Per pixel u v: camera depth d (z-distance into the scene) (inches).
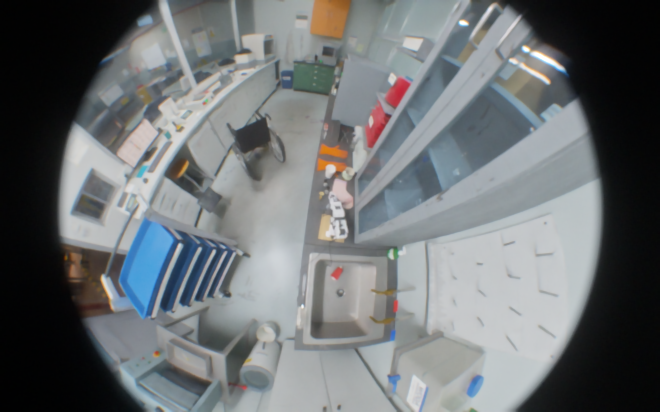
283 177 76.20
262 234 62.58
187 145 39.36
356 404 14.30
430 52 8.76
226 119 60.36
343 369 28.36
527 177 3.53
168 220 19.58
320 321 32.07
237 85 55.26
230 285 50.09
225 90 51.20
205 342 32.72
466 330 10.67
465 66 5.40
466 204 8.40
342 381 22.85
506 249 9.15
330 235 31.07
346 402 15.12
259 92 84.48
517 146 3.56
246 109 76.92
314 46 82.14
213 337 37.21
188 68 31.02
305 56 92.24
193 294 26.22
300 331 23.68
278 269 58.32
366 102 39.31
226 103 54.42
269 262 58.58
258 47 58.27
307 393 17.64
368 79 31.24
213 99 46.60
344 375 25.47
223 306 45.27
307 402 14.68
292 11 46.85
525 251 6.55
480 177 6.65
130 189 21.69
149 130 23.97
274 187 72.84
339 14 47.75
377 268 32.44
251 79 66.39
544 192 3.65
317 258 30.73
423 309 21.13
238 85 56.11
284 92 115.39
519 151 3.49
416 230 17.19
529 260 5.81
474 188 7.20
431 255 20.69
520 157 3.49
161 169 28.36
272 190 71.96
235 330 42.18
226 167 71.15
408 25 24.02
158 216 16.66
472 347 8.53
